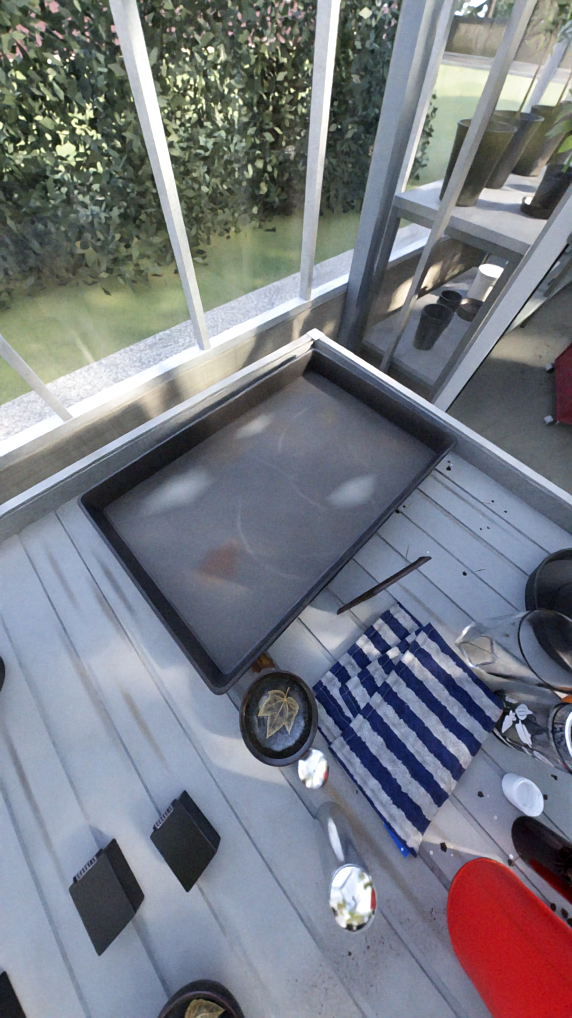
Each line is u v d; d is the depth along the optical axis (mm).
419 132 1065
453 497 492
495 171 1111
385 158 969
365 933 261
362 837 293
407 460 523
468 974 238
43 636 378
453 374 1266
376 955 254
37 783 307
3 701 342
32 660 364
